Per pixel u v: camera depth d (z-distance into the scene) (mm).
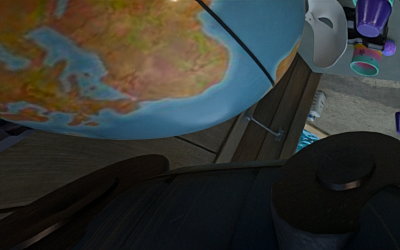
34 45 204
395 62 730
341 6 547
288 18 284
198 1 221
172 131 258
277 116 1171
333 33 606
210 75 234
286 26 282
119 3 205
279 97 1220
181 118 245
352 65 692
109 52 206
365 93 2904
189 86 229
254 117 1175
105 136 248
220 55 233
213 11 226
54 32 203
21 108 222
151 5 209
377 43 591
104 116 225
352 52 747
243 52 245
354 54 679
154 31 210
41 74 208
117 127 236
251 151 1097
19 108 222
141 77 214
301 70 1292
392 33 632
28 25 204
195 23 220
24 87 213
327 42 627
